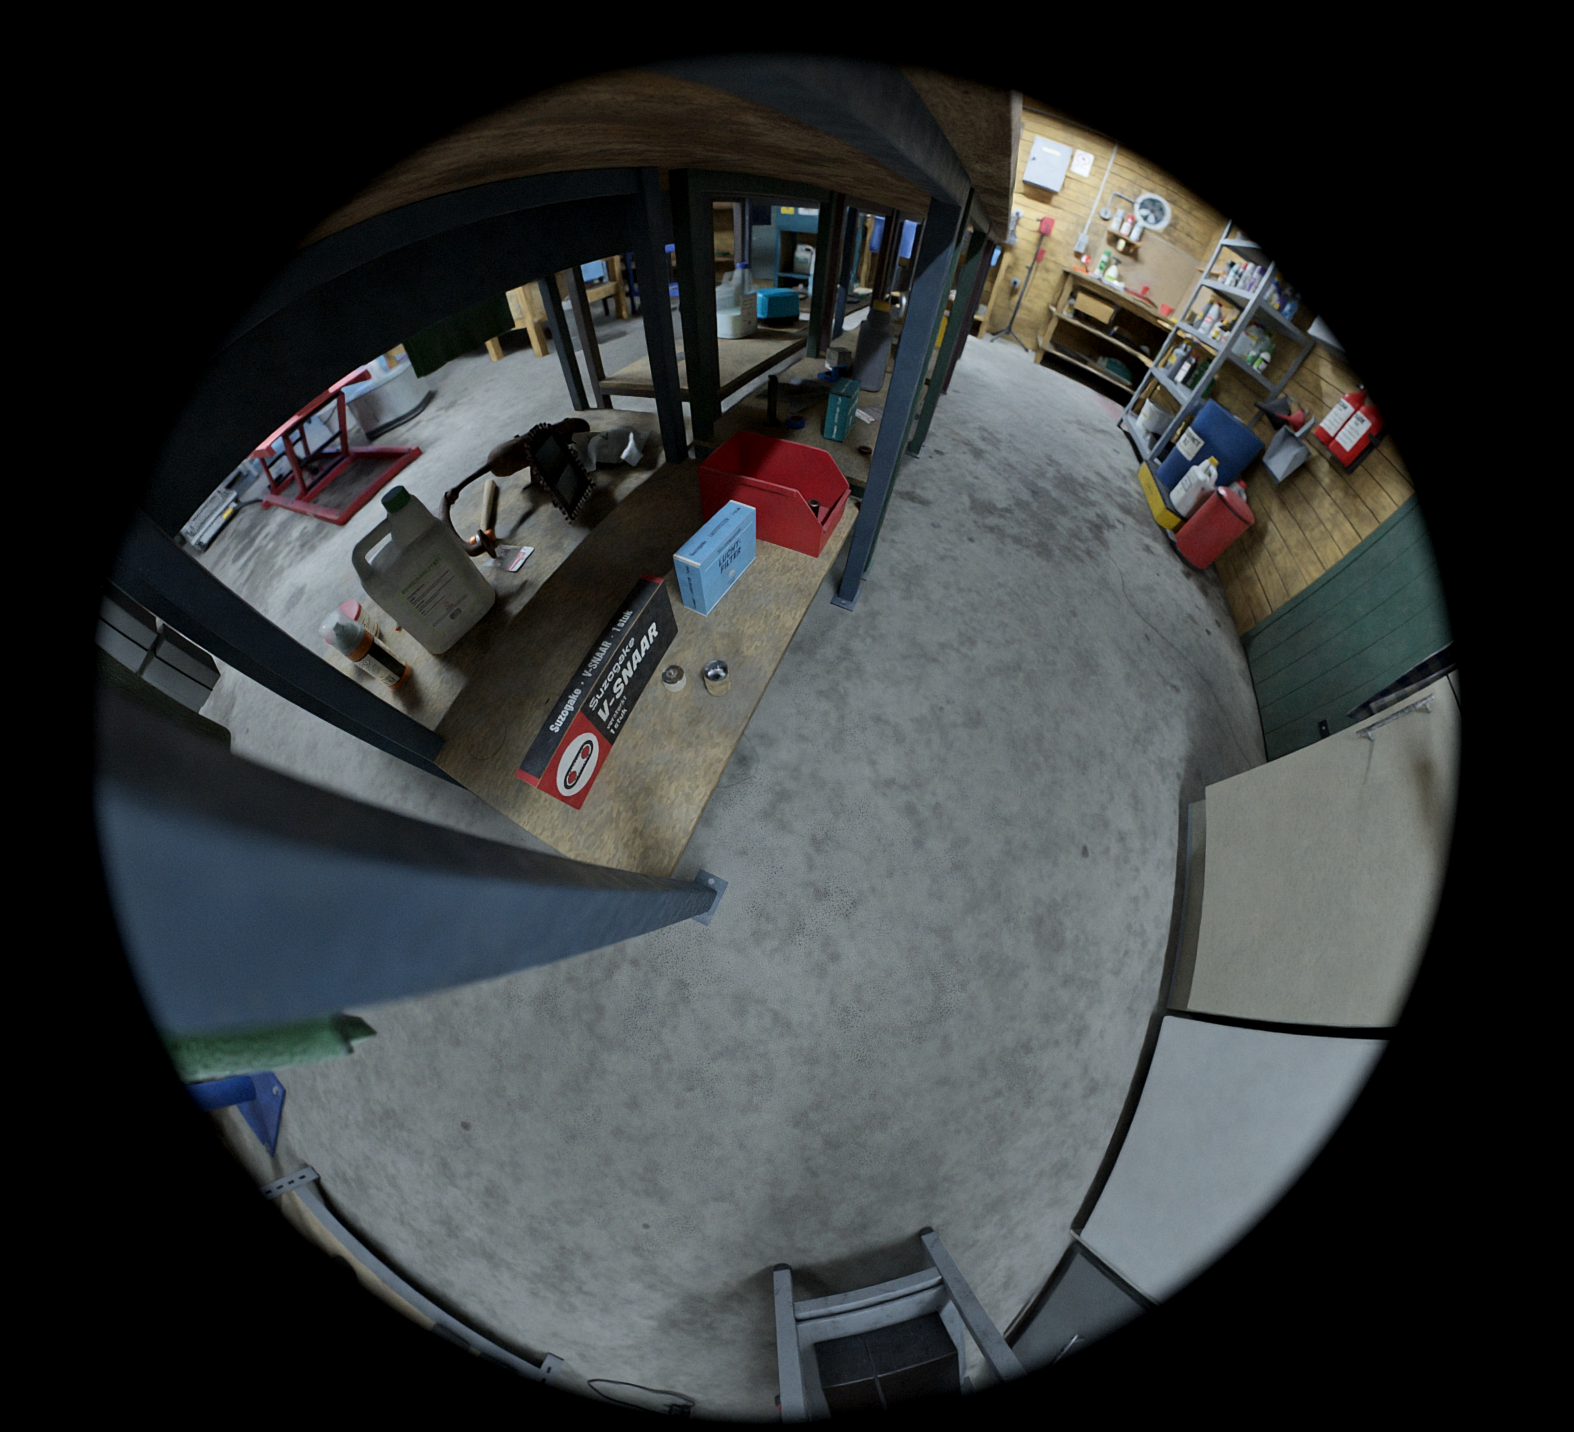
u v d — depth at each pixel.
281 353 0.135
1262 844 0.490
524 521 0.796
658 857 0.466
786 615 0.611
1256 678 0.964
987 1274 0.365
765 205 1.017
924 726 0.844
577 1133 0.500
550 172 0.179
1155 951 0.646
